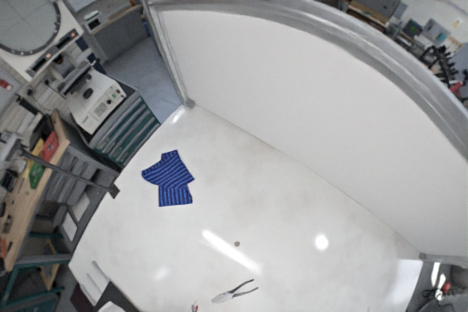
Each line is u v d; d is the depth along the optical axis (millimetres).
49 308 602
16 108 429
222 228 595
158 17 356
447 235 245
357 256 517
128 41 2302
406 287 391
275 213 612
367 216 581
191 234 586
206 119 783
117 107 881
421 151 223
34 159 224
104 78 787
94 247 540
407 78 140
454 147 136
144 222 600
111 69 2278
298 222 594
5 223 335
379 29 2068
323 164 578
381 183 416
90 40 1768
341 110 341
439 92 103
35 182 468
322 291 475
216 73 516
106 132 878
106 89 730
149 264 533
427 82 112
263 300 480
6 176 421
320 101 365
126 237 572
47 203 973
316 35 227
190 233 587
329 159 530
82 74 566
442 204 226
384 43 130
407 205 370
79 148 778
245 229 592
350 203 611
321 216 598
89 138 799
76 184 826
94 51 2063
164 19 373
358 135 360
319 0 3341
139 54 2371
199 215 614
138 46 2550
